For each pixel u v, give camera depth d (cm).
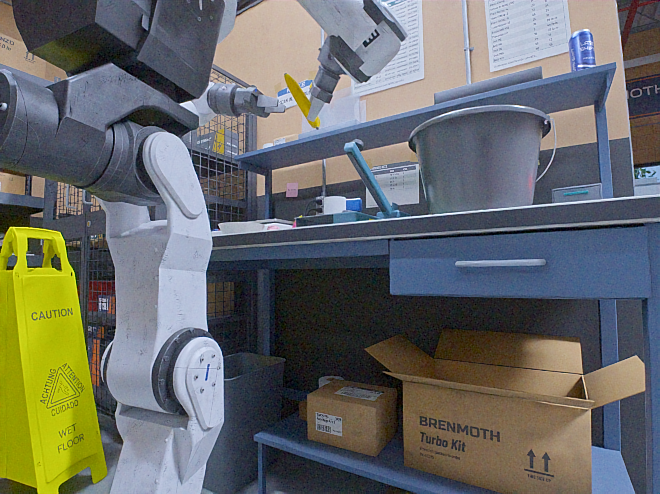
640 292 54.1
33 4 48.0
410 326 151.0
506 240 64.9
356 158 110.6
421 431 99.5
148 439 57.8
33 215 258.8
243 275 192.2
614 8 116.7
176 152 55.5
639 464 108.0
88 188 50.3
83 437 126.7
